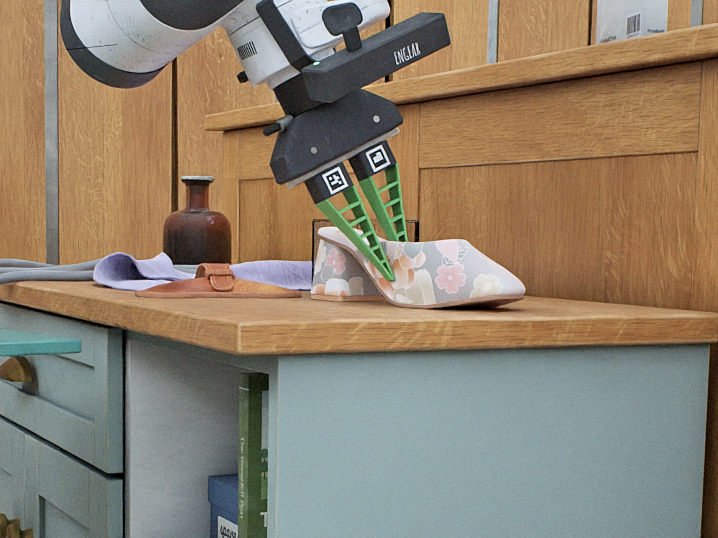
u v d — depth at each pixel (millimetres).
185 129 3343
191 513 1496
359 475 1146
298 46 1201
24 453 1792
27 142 3208
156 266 1760
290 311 1198
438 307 1247
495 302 1249
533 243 1550
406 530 1168
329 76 1114
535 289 1550
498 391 1185
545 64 1467
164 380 1467
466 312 1211
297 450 1122
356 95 1253
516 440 1198
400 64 1147
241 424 1272
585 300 1468
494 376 1182
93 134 3263
